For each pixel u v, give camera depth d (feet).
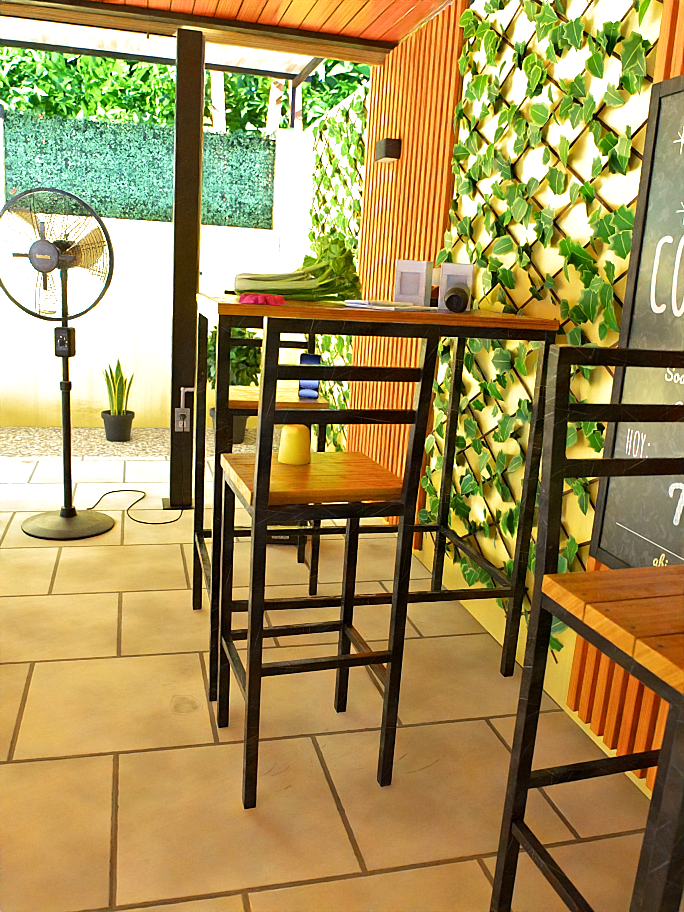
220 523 6.712
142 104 20.331
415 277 8.039
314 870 5.143
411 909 4.865
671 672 3.160
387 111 12.067
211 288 18.289
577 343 7.052
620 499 6.163
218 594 6.863
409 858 5.305
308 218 17.960
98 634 8.225
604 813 5.883
